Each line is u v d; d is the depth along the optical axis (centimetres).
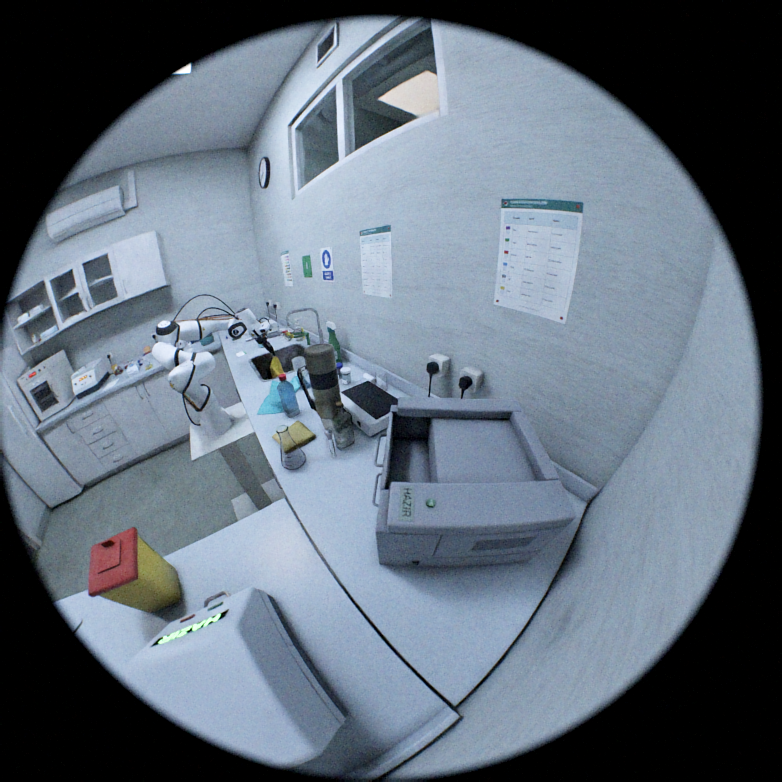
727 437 8.5
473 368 73.8
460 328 72.8
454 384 84.3
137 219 124.2
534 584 37.2
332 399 77.6
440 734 14.3
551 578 37.2
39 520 73.4
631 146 14.4
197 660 12.9
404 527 33.6
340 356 132.8
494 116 30.8
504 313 58.7
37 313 73.1
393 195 68.0
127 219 116.8
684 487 13.7
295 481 66.8
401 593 40.3
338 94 57.6
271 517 56.1
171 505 142.3
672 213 15.8
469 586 40.0
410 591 40.6
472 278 61.8
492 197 45.2
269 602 33.6
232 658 14.5
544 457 42.2
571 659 12.7
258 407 100.6
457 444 51.8
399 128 52.8
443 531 33.4
